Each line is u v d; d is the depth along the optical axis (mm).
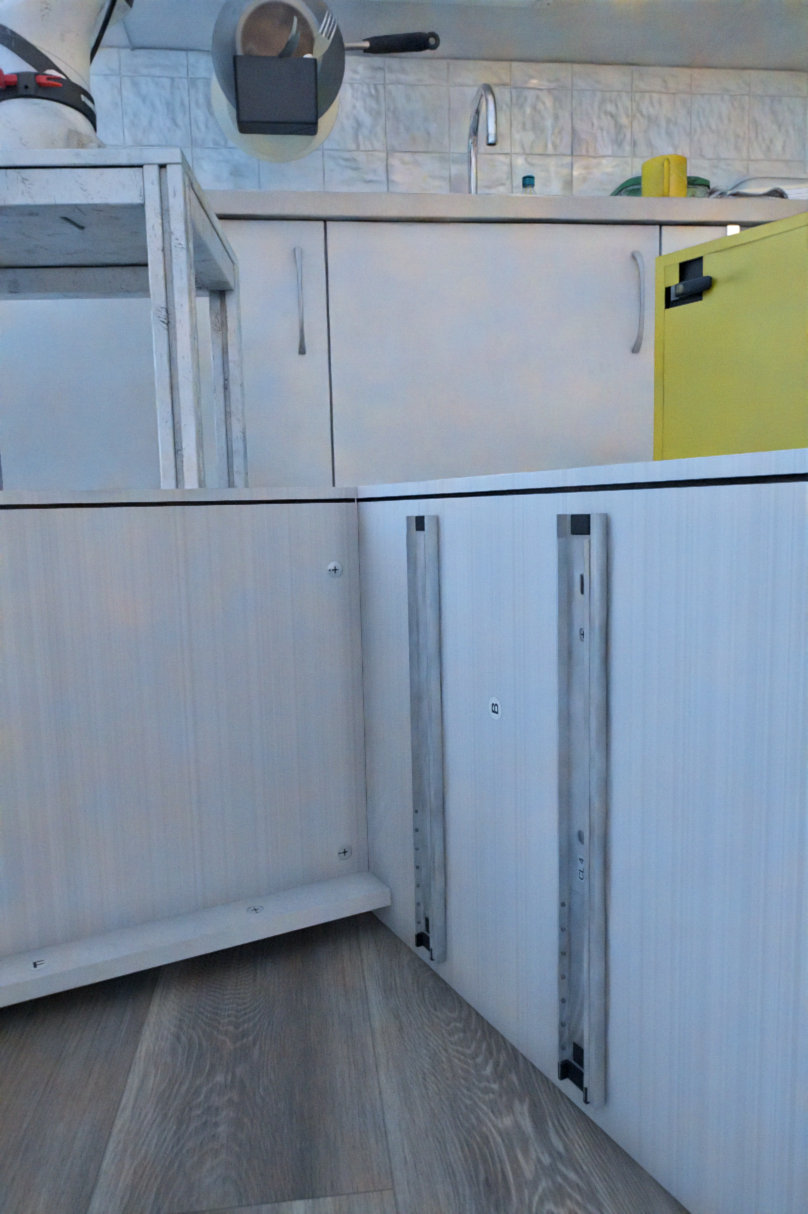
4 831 644
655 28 1884
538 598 527
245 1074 569
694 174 2088
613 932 487
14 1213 460
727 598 396
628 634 457
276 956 719
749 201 1512
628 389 1546
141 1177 483
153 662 683
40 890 660
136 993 669
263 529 715
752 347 904
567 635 498
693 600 415
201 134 1947
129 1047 601
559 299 1513
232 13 1547
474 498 583
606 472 463
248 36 1547
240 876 735
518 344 1514
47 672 647
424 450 1516
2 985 611
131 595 670
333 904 728
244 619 715
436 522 628
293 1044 600
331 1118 526
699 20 1857
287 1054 589
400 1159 491
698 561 410
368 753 774
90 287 1212
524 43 1931
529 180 1944
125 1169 489
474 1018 625
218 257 1087
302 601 737
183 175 873
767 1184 402
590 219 1487
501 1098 540
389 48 1649
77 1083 564
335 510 743
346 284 1468
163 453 900
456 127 2010
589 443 1549
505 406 1524
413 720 671
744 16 1846
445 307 1491
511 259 1495
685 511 415
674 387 985
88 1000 661
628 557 453
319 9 1566
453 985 663
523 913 568
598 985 494
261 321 1458
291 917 711
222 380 1232
